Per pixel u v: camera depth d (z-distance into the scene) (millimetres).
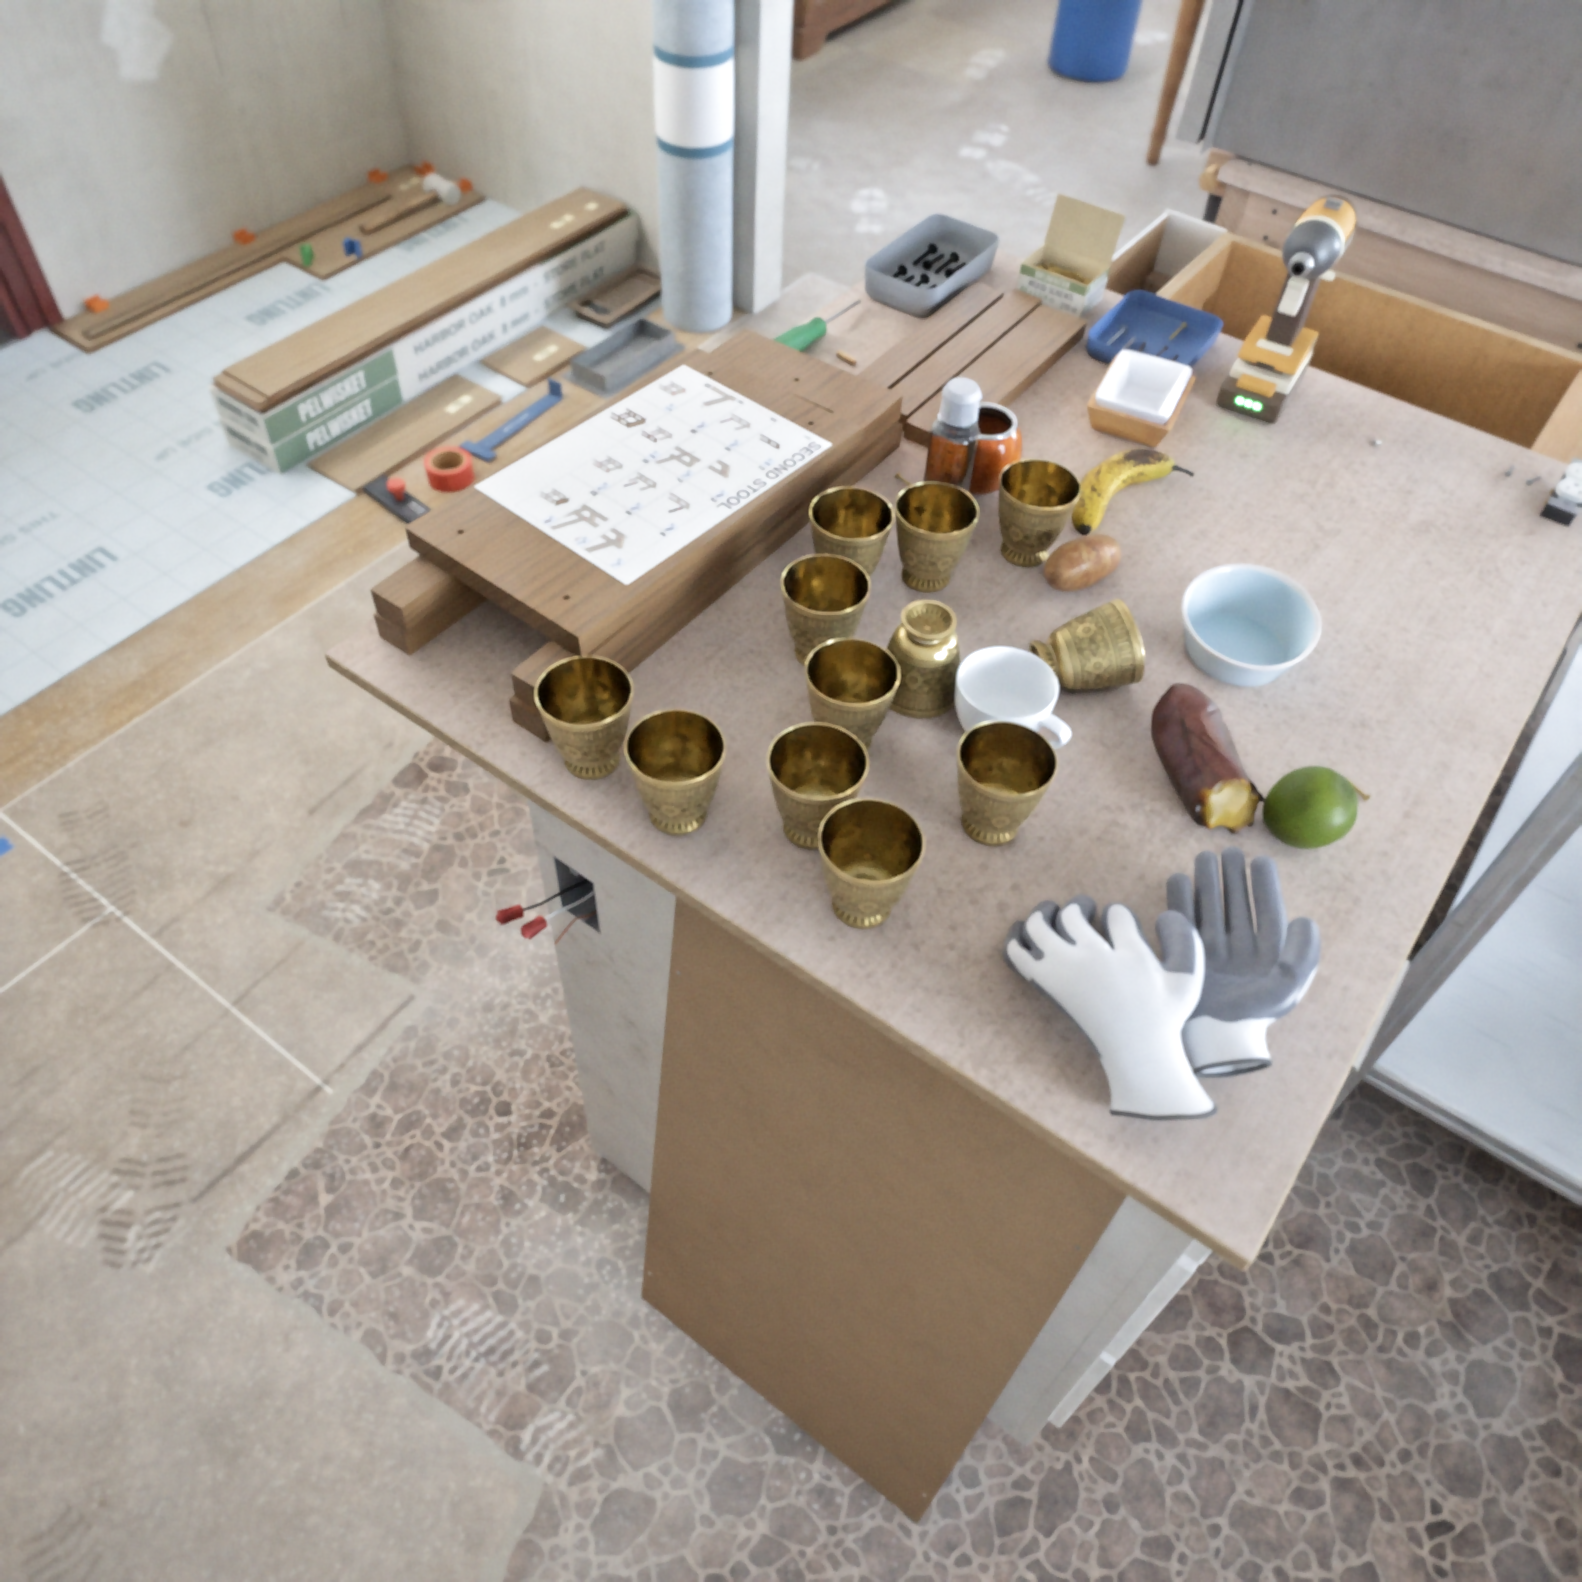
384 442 2904
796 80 4284
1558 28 1584
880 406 1386
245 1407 1618
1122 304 1623
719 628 1240
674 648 1221
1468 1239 1813
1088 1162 912
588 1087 1678
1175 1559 1546
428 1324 1689
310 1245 1750
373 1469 1578
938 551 1226
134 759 2293
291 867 2153
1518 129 1673
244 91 3275
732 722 1162
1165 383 1490
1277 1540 1562
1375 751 1167
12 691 2385
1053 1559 1541
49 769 2271
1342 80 1762
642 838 1073
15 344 3117
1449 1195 1854
